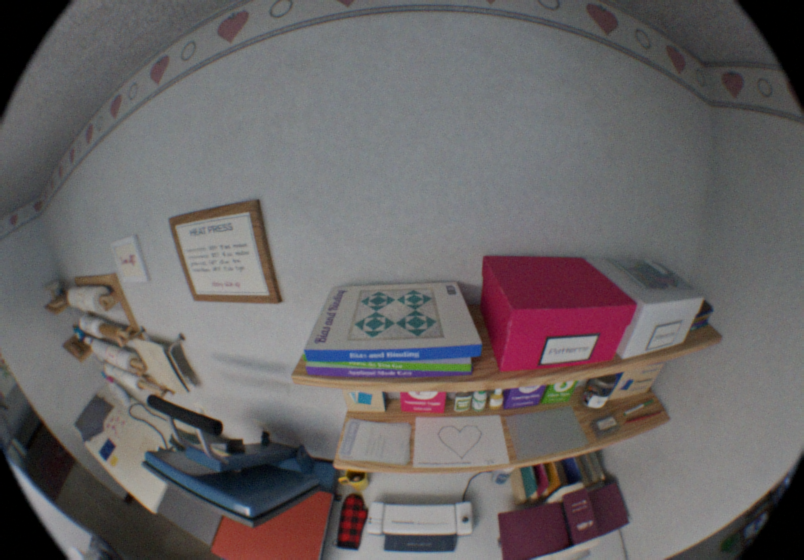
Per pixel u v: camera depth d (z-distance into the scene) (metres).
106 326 0.588
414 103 0.370
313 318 0.568
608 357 0.330
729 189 0.265
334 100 0.370
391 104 0.372
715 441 0.243
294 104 0.372
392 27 0.306
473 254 0.481
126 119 0.341
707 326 0.340
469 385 0.339
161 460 0.338
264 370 0.666
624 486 0.552
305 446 0.855
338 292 0.475
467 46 0.316
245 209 0.442
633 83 0.288
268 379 0.682
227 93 0.353
